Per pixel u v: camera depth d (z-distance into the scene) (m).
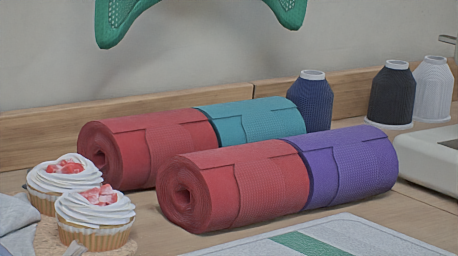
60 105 1.167
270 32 1.320
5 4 1.097
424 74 1.421
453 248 1.022
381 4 1.418
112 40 1.107
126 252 0.953
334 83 1.389
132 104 1.210
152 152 1.089
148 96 1.224
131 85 1.224
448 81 1.421
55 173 1.012
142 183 1.102
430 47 1.504
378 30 1.431
